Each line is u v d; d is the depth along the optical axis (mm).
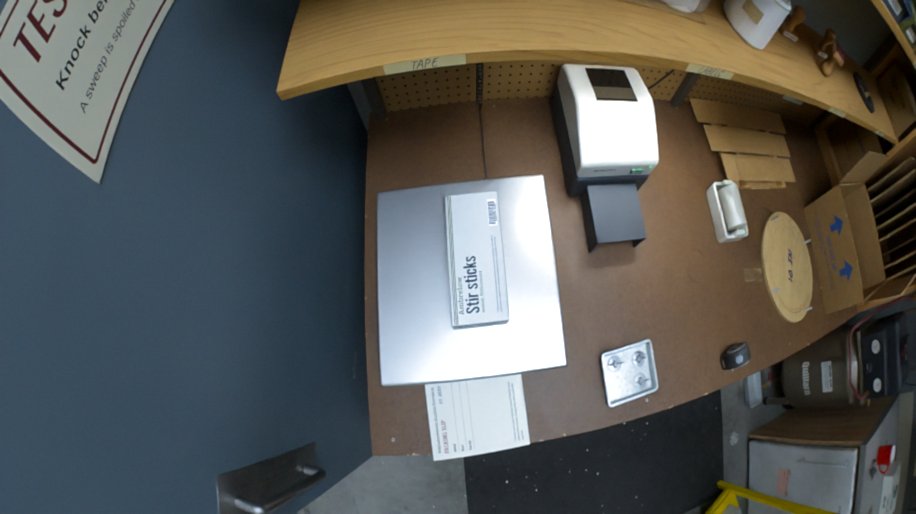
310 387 654
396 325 612
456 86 756
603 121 615
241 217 431
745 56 378
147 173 236
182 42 256
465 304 570
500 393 649
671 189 756
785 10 292
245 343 437
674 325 677
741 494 1110
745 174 734
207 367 342
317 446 660
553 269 636
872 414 637
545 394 650
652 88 780
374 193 752
